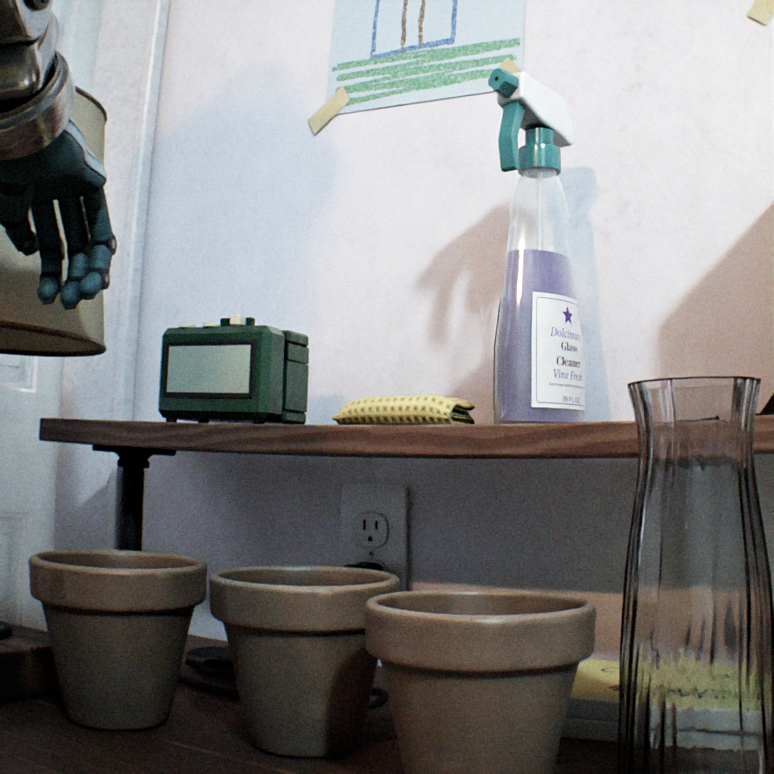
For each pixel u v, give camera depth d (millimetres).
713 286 759
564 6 874
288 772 485
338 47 979
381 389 871
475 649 410
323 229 939
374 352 883
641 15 838
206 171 1026
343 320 905
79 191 542
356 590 521
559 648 423
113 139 1086
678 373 756
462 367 840
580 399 701
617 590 737
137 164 1050
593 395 782
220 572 561
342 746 520
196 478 944
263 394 751
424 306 870
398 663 420
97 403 1008
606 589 741
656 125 810
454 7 926
